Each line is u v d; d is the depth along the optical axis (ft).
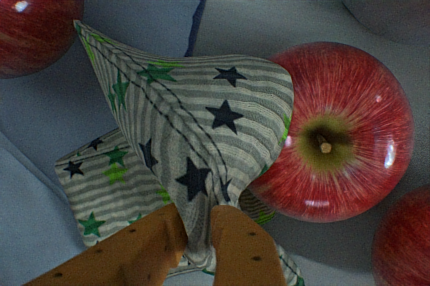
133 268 0.272
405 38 0.610
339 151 0.511
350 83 0.479
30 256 0.813
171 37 0.725
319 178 0.503
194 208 0.340
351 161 0.497
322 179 0.502
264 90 0.433
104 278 0.253
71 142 0.786
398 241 0.553
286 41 0.700
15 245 0.823
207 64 0.456
